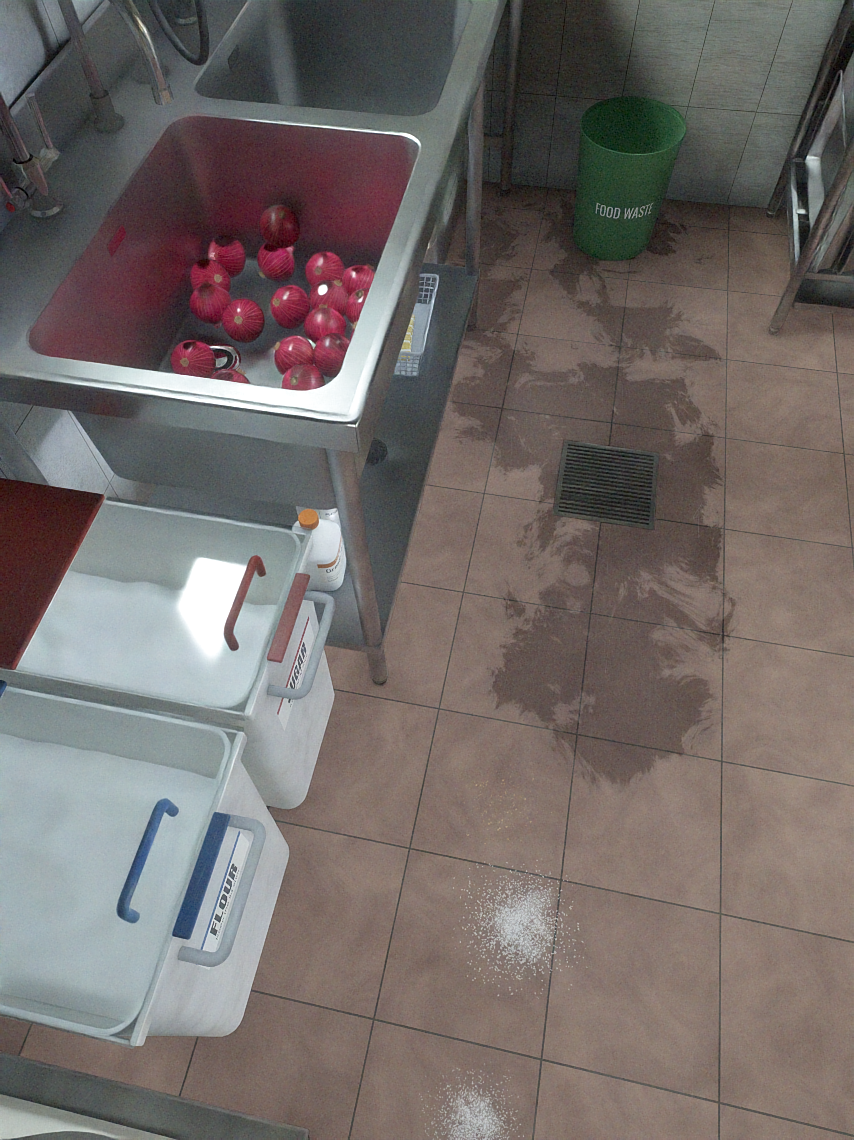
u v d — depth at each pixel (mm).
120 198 1287
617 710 1720
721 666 1769
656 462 2077
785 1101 1347
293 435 1051
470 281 2180
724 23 2223
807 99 2340
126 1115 1157
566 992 1438
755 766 1649
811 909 1503
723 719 1704
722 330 2335
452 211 2474
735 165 2537
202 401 1038
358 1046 1402
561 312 2392
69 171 1321
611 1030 1406
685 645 1798
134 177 1317
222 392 1047
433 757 1674
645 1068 1375
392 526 1752
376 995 1443
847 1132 1324
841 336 2310
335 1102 1360
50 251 1211
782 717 1703
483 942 1485
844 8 2105
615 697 1736
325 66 1784
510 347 2318
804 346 2292
